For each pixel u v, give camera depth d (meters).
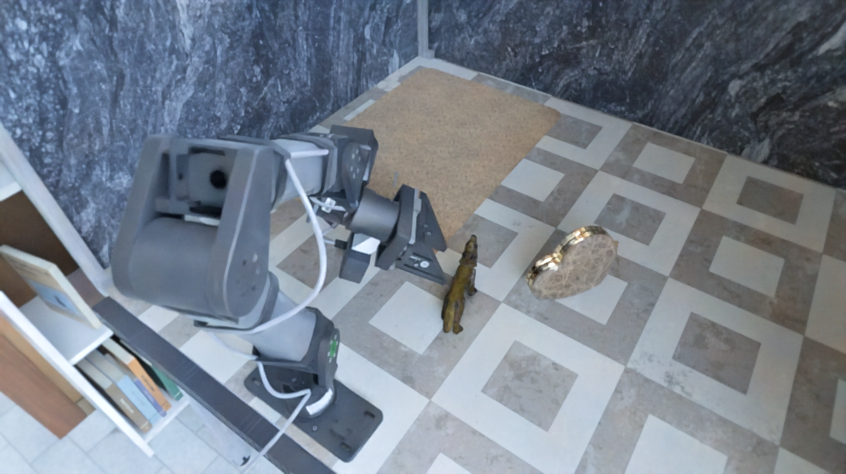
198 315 0.395
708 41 0.958
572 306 0.793
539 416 0.672
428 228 0.737
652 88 1.069
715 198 0.962
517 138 1.092
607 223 0.918
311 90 1.078
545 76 1.195
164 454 1.395
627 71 1.078
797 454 0.636
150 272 0.349
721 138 1.050
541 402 0.685
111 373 1.241
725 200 0.958
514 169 1.025
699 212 0.936
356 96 1.209
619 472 0.623
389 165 1.031
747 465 0.628
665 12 0.970
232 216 0.349
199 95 0.863
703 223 0.917
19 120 0.661
